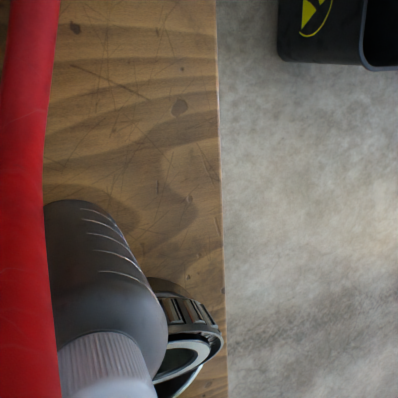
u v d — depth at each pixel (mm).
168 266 182
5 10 120
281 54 1102
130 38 140
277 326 1555
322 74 1227
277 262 1428
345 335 1800
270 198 1307
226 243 1288
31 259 61
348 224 1536
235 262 1335
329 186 1414
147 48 144
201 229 183
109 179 154
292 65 1165
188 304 151
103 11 133
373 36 1003
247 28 1060
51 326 52
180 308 146
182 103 157
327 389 1892
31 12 111
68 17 129
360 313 1793
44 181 143
